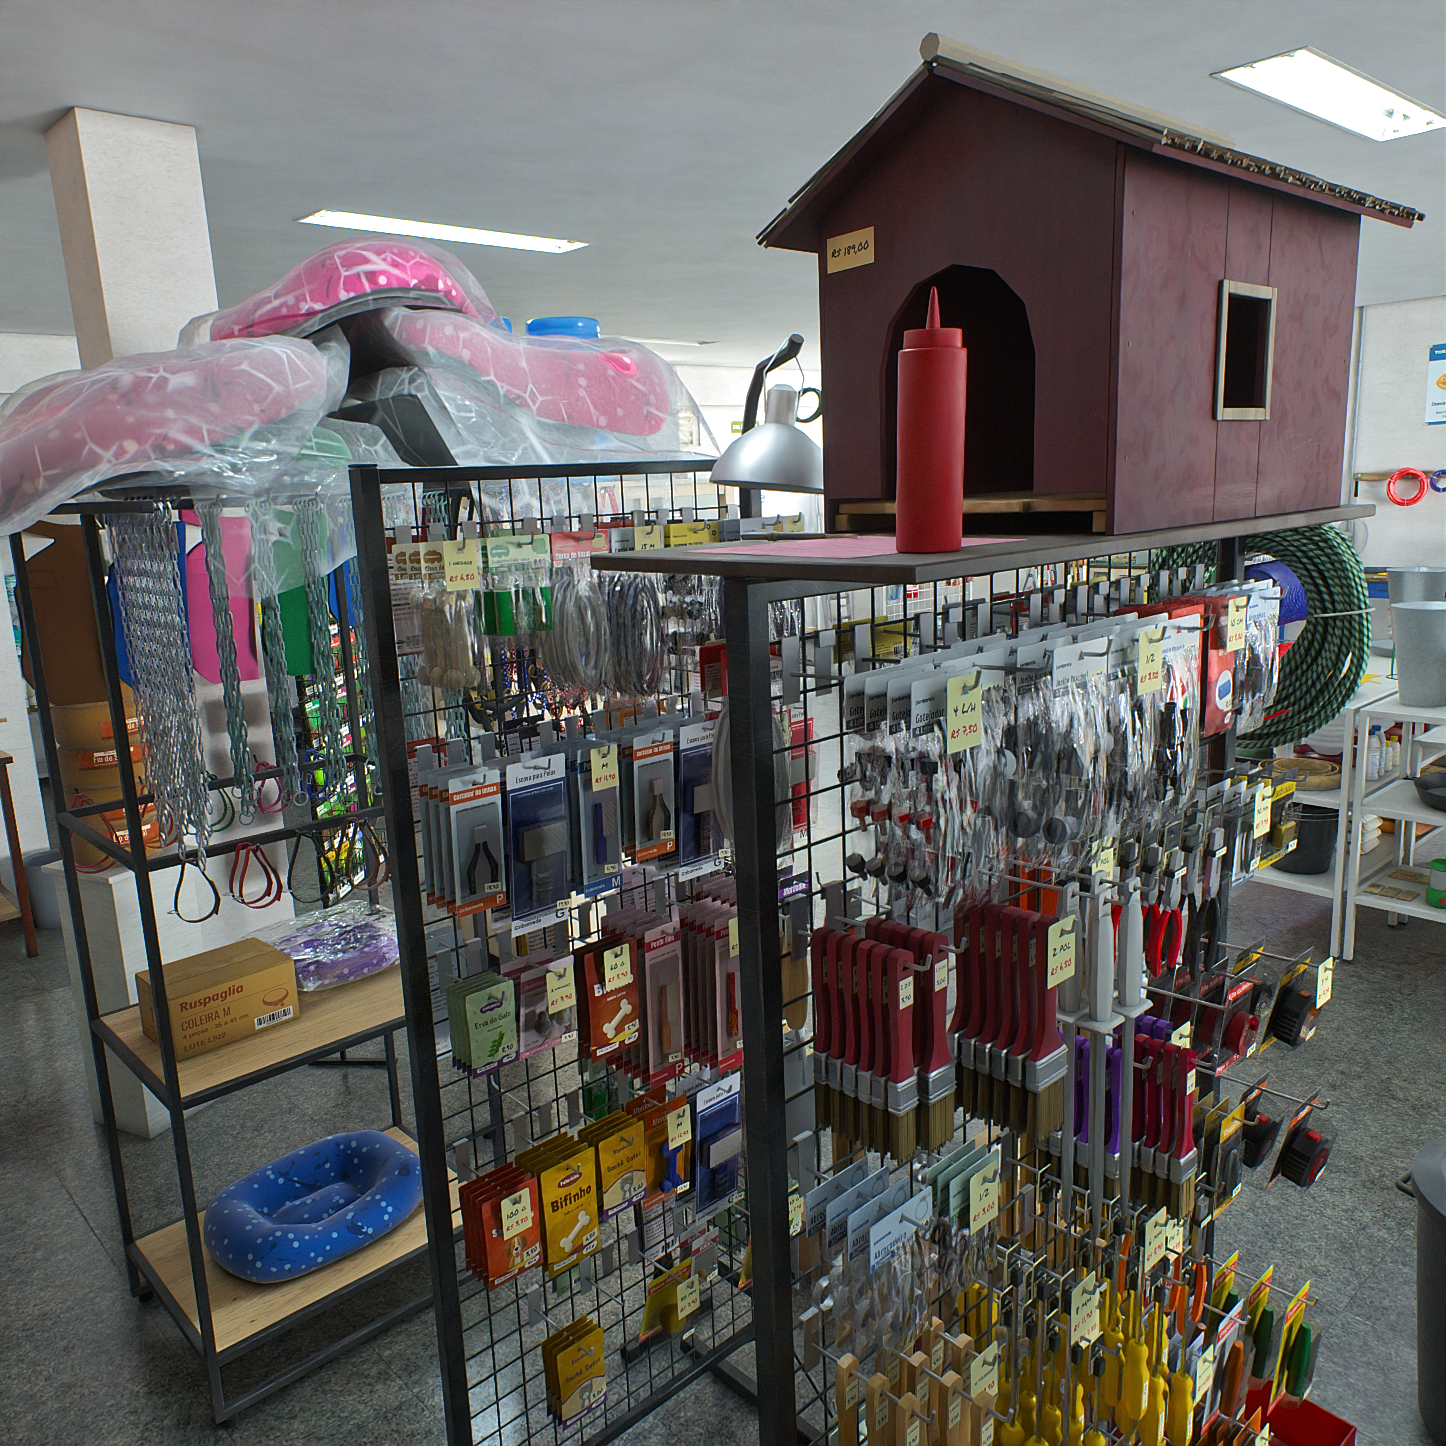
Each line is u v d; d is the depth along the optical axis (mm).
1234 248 1168
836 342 1279
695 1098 1947
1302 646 1648
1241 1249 2787
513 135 3773
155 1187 3228
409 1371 2514
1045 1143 1417
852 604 13781
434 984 1773
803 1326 1193
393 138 3756
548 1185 1683
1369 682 4592
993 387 1511
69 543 2580
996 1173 1114
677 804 1817
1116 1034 1443
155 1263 2657
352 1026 2524
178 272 3585
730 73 3282
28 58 2989
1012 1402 1281
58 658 2607
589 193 4561
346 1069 3830
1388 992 4065
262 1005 2511
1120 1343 1345
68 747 3303
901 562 882
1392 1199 2952
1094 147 1032
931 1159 1517
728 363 11569
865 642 1128
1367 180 4979
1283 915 4773
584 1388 1774
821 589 1068
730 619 1016
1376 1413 2308
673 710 1910
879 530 1368
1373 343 9335
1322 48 3323
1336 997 4043
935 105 1141
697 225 5215
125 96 3286
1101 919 1147
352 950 2854
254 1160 3333
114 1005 3420
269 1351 2593
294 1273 2553
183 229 3581
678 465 1839
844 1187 1126
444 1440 2330
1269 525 1257
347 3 2718
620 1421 2018
